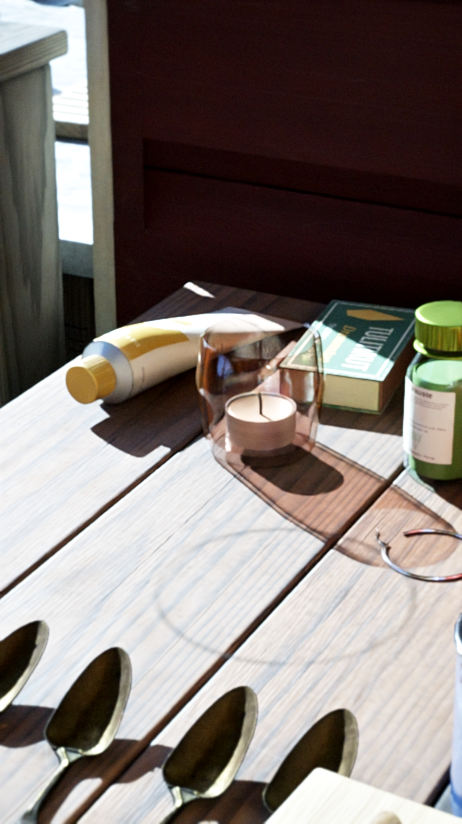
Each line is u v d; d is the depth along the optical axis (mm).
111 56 1271
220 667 796
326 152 1220
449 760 726
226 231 1287
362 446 992
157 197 1314
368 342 1071
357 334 1083
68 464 973
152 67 1259
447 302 939
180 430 1012
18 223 1312
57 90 1818
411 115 1179
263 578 860
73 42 2010
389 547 887
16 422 1022
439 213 1227
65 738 736
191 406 1041
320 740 712
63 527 908
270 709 759
